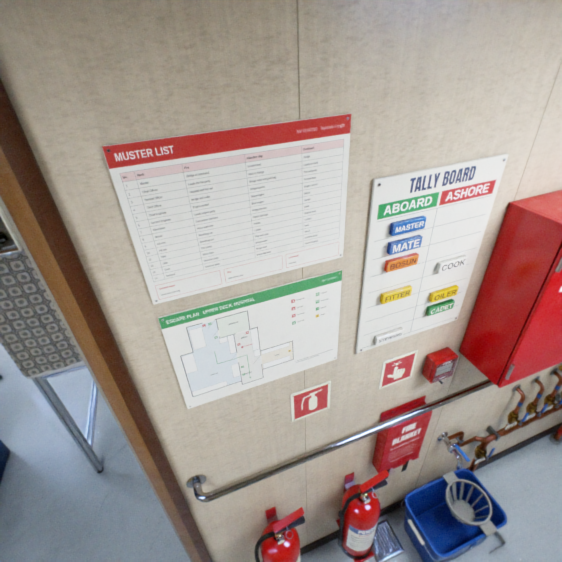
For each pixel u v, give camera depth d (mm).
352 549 1444
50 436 2268
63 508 1908
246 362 859
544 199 899
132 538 1774
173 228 618
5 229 4417
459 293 1018
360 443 1306
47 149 498
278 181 642
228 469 1084
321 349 935
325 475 1342
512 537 1694
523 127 789
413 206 783
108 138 517
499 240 950
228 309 755
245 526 1326
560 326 997
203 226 636
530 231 862
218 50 509
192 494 1085
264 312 795
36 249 553
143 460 909
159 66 494
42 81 458
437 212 819
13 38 428
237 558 1452
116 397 759
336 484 1419
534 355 1037
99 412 2398
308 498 1394
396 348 1065
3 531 1831
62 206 542
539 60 712
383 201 746
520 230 886
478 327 1094
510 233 915
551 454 2008
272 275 754
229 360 835
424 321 1029
